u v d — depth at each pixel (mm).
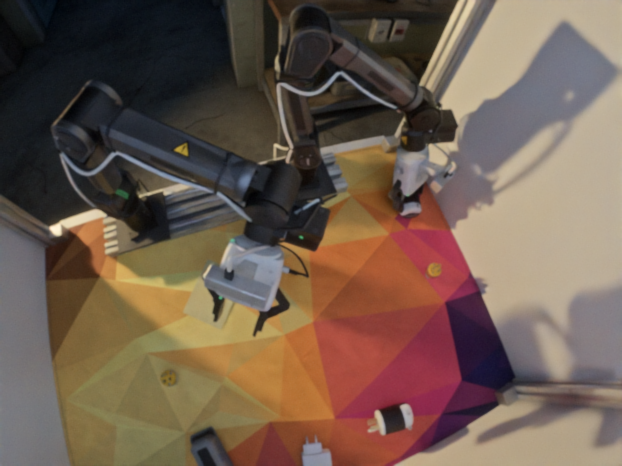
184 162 346
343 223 786
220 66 2118
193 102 1953
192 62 2121
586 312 445
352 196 819
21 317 524
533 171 501
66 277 660
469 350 683
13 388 435
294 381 629
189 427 567
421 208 826
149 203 715
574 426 392
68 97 1915
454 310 721
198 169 351
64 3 2478
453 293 738
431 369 660
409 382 645
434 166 651
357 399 624
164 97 1957
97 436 530
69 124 299
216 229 749
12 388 432
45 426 476
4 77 1983
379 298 718
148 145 332
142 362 609
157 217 708
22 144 1722
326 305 701
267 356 645
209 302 678
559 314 507
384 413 575
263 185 369
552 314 525
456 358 673
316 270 732
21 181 1611
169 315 657
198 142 358
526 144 498
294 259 738
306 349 659
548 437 405
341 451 576
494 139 572
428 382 647
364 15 1134
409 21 1245
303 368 642
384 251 766
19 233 583
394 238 783
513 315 639
